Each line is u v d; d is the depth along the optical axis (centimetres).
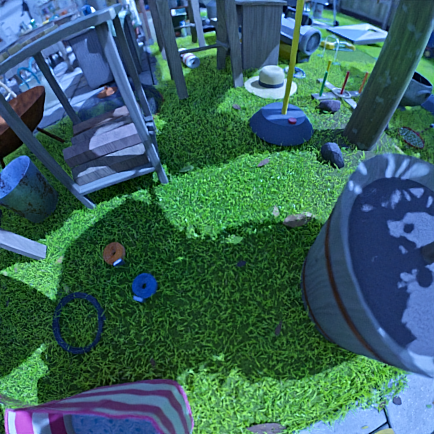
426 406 32.3
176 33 212.8
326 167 83.9
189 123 103.6
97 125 76.8
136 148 72.3
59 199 88.2
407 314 26.5
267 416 42.5
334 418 38.3
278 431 38.5
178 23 211.9
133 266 68.6
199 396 47.0
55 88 65.3
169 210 78.9
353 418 37.7
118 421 35.5
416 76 92.2
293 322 55.5
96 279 66.9
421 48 40.0
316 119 100.0
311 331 53.5
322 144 91.4
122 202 83.1
